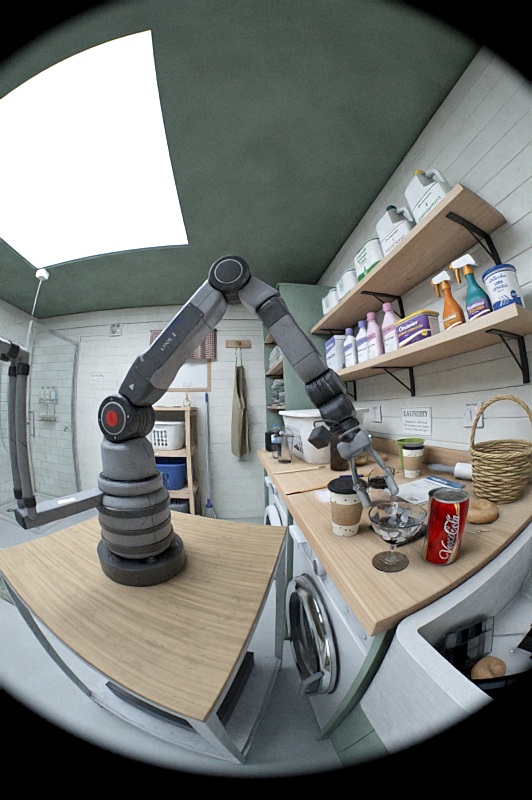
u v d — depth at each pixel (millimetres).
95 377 2243
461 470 513
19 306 1805
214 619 253
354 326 1420
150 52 215
